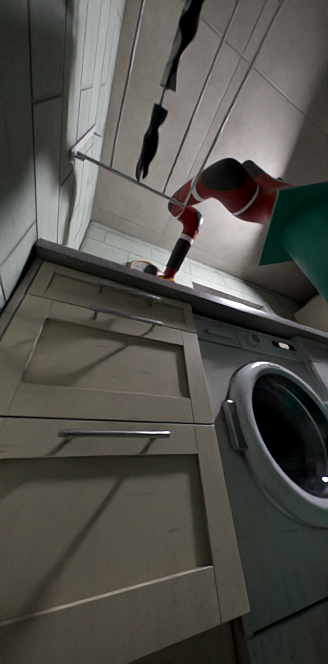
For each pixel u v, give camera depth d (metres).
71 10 0.443
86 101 0.746
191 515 0.376
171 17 1.093
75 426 0.374
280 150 1.576
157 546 0.331
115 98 1.308
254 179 0.856
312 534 0.475
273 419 0.916
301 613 0.381
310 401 0.721
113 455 0.373
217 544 0.361
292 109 1.402
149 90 1.291
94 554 0.297
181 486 0.398
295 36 1.167
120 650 0.254
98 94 0.929
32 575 0.264
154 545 0.331
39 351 0.433
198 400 0.523
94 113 0.940
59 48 0.427
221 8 1.082
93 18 0.605
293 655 0.342
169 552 0.333
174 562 0.329
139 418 0.433
